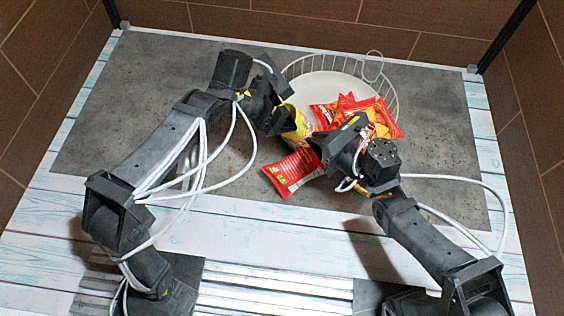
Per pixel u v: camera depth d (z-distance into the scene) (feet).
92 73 4.241
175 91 4.150
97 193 1.736
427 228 2.060
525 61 3.681
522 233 3.385
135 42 4.535
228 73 2.204
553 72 3.243
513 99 3.809
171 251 3.201
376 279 3.163
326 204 3.506
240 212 3.427
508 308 1.666
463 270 1.687
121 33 4.618
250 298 2.906
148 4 4.365
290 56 4.537
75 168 3.573
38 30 3.319
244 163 3.699
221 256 3.201
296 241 3.307
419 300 2.233
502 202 2.000
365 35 4.364
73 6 3.774
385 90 4.319
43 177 3.511
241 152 3.766
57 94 3.714
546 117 3.263
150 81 4.210
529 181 3.385
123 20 4.628
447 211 3.530
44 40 3.416
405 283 3.156
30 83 3.311
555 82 3.201
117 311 2.786
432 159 3.839
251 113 2.479
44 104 3.538
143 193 1.668
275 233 3.336
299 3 4.097
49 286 2.994
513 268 3.270
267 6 4.185
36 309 2.897
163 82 4.212
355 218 3.453
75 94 4.021
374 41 4.424
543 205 3.155
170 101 4.070
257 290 3.066
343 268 3.199
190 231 3.306
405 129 4.029
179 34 4.659
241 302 2.908
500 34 4.062
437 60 4.551
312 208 3.485
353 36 4.399
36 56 3.340
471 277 1.650
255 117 2.557
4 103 3.039
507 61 4.011
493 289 1.712
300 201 3.509
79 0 3.860
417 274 3.202
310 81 4.262
